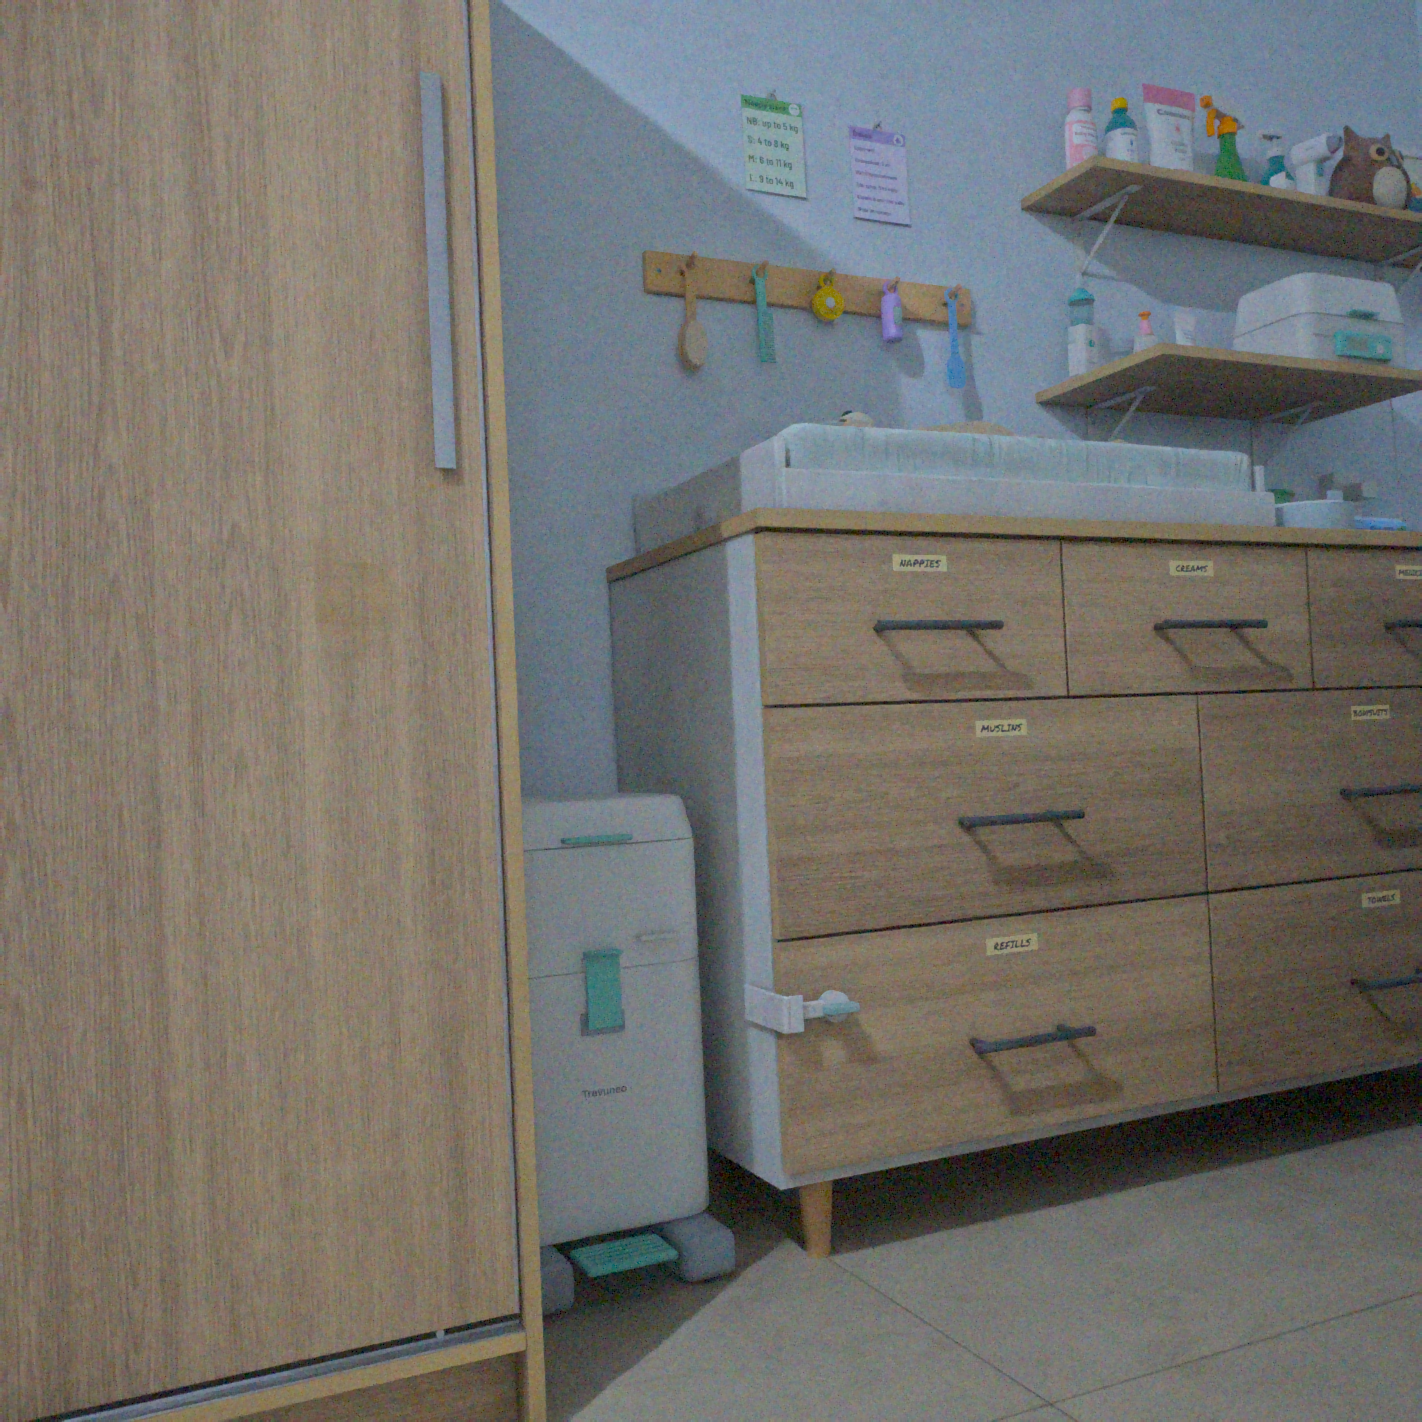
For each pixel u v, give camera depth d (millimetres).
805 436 1568
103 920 1067
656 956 1562
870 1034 1548
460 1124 1177
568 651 1936
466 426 1205
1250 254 2522
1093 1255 1546
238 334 1128
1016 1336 1347
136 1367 1063
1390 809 1913
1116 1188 1769
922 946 1582
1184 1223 1633
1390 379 2243
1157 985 1725
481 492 1208
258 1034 1111
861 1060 1542
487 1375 1204
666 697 1773
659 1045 1559
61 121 1079
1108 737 1709
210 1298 1088
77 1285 1049
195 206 1118
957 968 1601
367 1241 1140
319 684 1143
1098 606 1711
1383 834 1905
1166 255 2436
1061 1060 1658
